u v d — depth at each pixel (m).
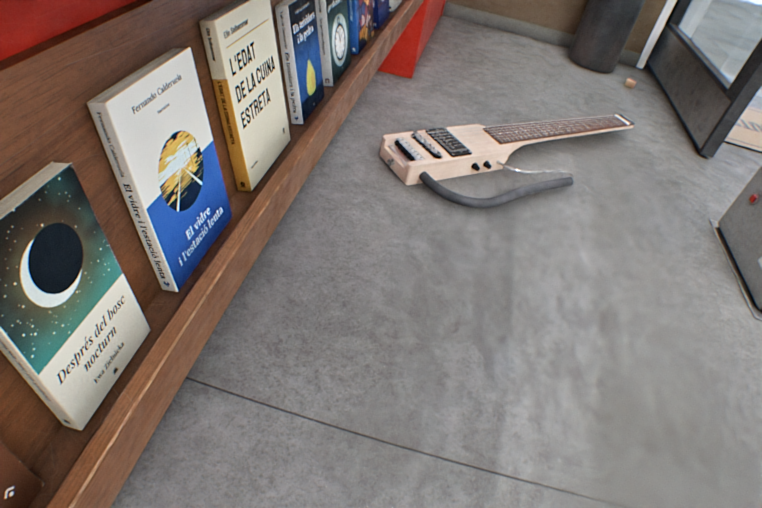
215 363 0.801
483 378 0.859
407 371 0.848
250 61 0.569
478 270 1.061
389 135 1.305
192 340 0.444
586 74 2.123
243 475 0.676
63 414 0.356
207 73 0.519
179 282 0.487
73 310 0.350
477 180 1.320
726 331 1.038
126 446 0.360
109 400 0.395
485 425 0.792
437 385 0.836
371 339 0.887
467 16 2.397
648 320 1.027
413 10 1.328
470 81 1.823
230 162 0.597
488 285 1.032
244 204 0.606
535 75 1.993
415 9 1.365
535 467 0.748
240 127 0.569
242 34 0.541
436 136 1.322
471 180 1.316
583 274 1.105
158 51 0.434
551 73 2.047
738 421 0.863
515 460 0.753
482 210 1.223
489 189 1.298
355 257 1.034
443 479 0.715
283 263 0.991
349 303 0.941
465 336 0.923
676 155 1.663
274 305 0.910
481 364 0.881
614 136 1.683
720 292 1.136
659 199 1.413
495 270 1.069
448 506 0.686
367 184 1.230
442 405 0.809
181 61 0.441
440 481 0.713
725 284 1.163
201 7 0.488
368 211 1.152
